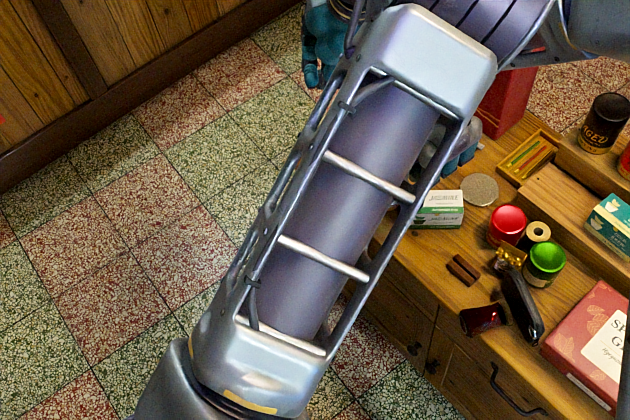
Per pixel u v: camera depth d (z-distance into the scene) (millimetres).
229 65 2574
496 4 389
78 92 2227
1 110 2065
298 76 2520
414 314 1473
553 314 1201
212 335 437
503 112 1331
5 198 2306
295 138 2362
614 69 2433
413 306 1442
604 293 1142
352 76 404
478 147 1390
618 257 1177
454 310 1219
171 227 2198
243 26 2540
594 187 1243
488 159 1392
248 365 436
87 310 2057
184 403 448
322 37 989
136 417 497
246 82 2521
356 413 1835
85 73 2171
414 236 1306
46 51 2037
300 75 2522
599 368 1074
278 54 2588
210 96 2495
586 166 1223
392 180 436
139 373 1938
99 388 1922
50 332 2026
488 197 1331
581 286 1227
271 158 2322
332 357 453
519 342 1178
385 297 1598
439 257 1278
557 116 2336
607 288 1146
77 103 2255
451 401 1700
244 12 2494
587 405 1112
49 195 2301
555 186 1264
